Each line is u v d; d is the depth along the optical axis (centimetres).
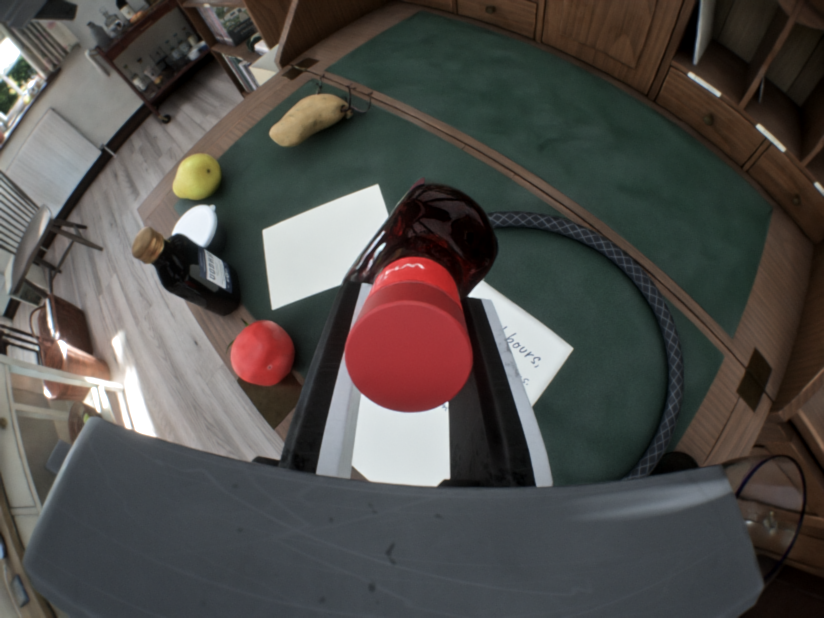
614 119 36.2
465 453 6.5
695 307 28.4
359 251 35.9
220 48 121.1
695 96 29.7
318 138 42.3
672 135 34.3
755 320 26.3
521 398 6.0
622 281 30.6
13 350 163.1
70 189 170.4
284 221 38.9
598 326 29.9
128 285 144.2
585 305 30.6
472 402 6.6
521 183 35.4
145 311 136.6
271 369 29.4
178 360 125.4
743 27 22.9
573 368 29.3
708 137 32.7
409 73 43.7
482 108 39.4
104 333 139.3
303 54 50.6
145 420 120.7
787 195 26.4
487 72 41.5
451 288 6.5
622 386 27.9
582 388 28.6
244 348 28.6
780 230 27.9
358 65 46.3
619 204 32.8
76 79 126.6
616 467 26.0
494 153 37.0
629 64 34.0
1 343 104.4
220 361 121.7
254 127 45.9
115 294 144.9
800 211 25.6
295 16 43.7
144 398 123.7
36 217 122.5
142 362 129.0
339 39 50.3
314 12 45.4
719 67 27.3
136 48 148.4
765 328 25.8
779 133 23.2
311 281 35.9
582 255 32.0
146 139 184.4
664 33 26.0
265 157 43.1
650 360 28.0
